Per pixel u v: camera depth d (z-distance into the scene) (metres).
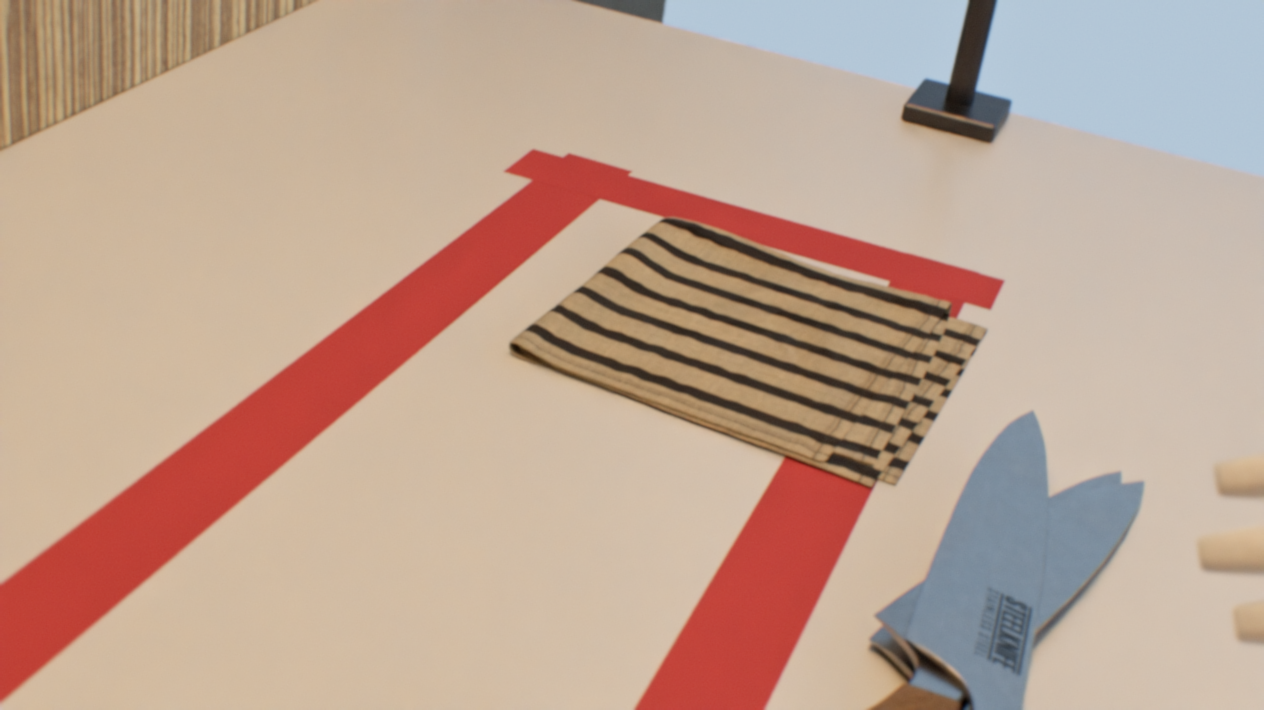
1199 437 0.807
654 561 0.666
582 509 0.689
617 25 1.209
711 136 1.052
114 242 0.832
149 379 0.731
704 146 1.037
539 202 0.936
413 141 0.986
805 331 0.837
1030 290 0.922
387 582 0.632
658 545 0.675
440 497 0.684
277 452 0.696
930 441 0.771
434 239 0.881
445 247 0.874
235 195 0.894
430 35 1.141
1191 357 0.878
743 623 0.639
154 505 0.654
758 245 0.905
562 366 0.777
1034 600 0.652
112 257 0.819
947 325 0.867
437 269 0.852
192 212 0.871
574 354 0.788
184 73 1.028
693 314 0.837
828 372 0.805
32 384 0.715
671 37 1.202
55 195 0.867
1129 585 0.694
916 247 0.951
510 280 0.853
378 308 0.810
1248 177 1.113
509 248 0.883
